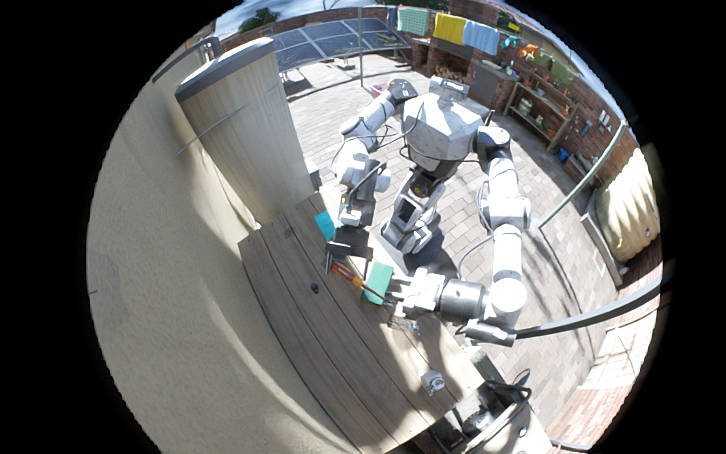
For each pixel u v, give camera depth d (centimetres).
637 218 98.6
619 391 49.2
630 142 79.4
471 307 35.9
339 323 77.4
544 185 222.9
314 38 279.5
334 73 340.9
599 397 76.2
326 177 215.3
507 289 32.5
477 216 198.7
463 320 37.4
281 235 90.8
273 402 42.1
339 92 296.6
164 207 36.8
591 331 147.7
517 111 261.6
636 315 87.3
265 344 62.2
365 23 305.8
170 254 34.2
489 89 252.8
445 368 70.8
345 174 47.8
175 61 20.5
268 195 102.3
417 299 43.1
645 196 69.0
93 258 7.3
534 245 187.9
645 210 76.6
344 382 69.2
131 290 17.1
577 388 122.6
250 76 46.9
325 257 87.0
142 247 23.7
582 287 168.6
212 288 48.9
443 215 198.2
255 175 87.0
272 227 92.4
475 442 68.9
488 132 54.3
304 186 120.3
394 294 47.4
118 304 12.4
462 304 36.9
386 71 343.2
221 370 32.4
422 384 68.1
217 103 46.8
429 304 41.4
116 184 14.8
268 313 78.1
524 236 191.5
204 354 30.3
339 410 64.9
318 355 72.7
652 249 84.1
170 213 39.5
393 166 221.2
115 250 14.5
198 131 55.4
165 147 41.5
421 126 63.0
